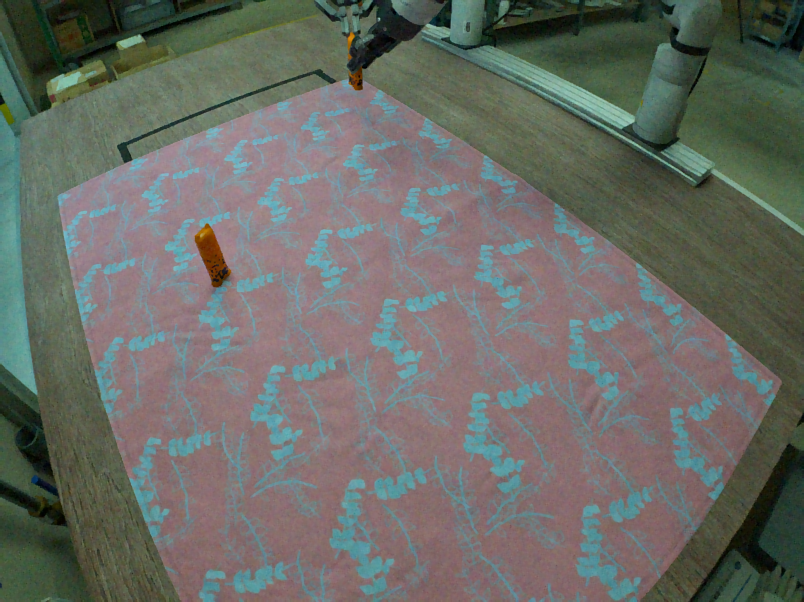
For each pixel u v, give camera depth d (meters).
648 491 0.465
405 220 0.764
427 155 0.892
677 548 0.418
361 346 0.601
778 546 0.811
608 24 3.715
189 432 0.513
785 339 0.600
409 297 0.656
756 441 0.495
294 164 0.873
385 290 0.664
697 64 0.753
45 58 3.339
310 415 0.535
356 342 0.605
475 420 0.533
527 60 2.959
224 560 0.417
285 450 0.504
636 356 0.588
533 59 2.978
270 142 0.930
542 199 0.806
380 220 0.764
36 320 0.617
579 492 0.470
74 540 0.412
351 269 0.688
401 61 1.214
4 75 2.181
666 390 0.552
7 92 2.254
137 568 0.402
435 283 0.674
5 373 0.757
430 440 0.516
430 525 0.451
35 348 0.582
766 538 0.828
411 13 0.609
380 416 0.536
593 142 0.947
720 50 3.572
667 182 0.860
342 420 0.532
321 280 0.673
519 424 0.528
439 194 0.810
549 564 0.419
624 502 0.459
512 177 0.845
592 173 0.868
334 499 0.468
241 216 0.772
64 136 1.005
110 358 0.577
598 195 0.821
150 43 3.413
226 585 0.400
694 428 0.514
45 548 0.643
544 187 0.832
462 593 0.403
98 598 0.374
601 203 0.805
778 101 2.896
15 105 2.338
